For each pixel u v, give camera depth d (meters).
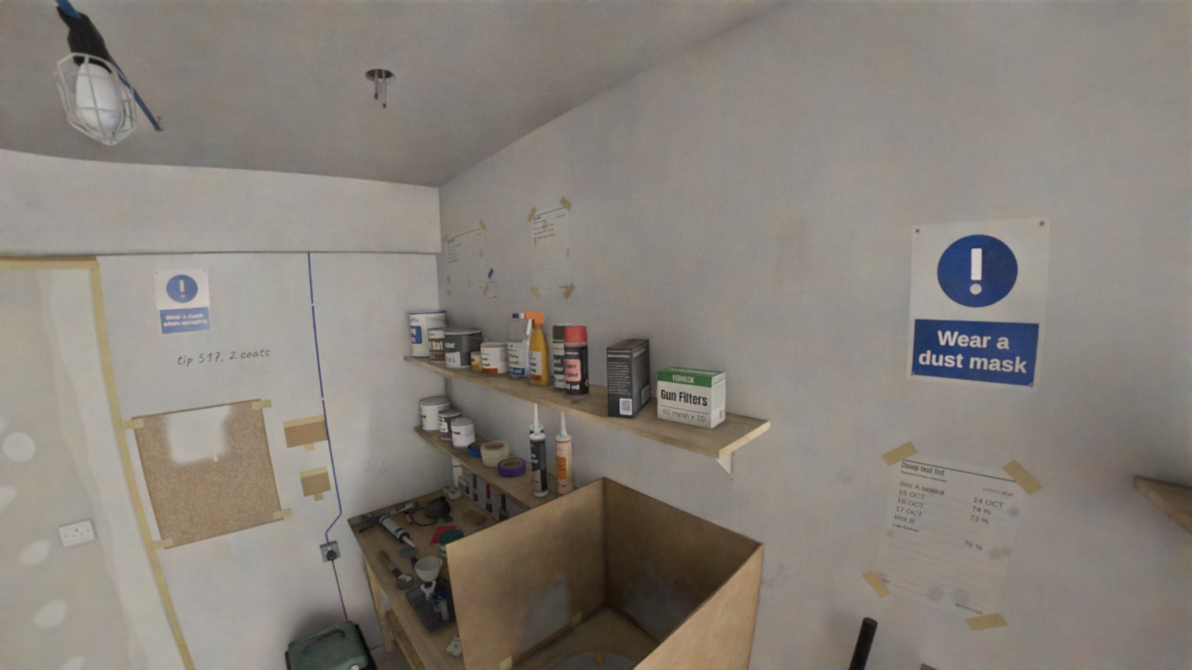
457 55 0.868
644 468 1.129
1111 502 0.425
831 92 0.663
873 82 0.606
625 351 0.881
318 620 1.771
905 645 0.634
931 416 0.605
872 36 0.590
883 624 0.668
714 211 0.884
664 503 1.071
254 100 0.936
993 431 0.533
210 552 1.467
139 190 1.203
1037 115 0.445
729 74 0.808
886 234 0.633
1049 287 0.463
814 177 0.713
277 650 1.634
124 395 1.263
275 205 1.532
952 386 0.578
